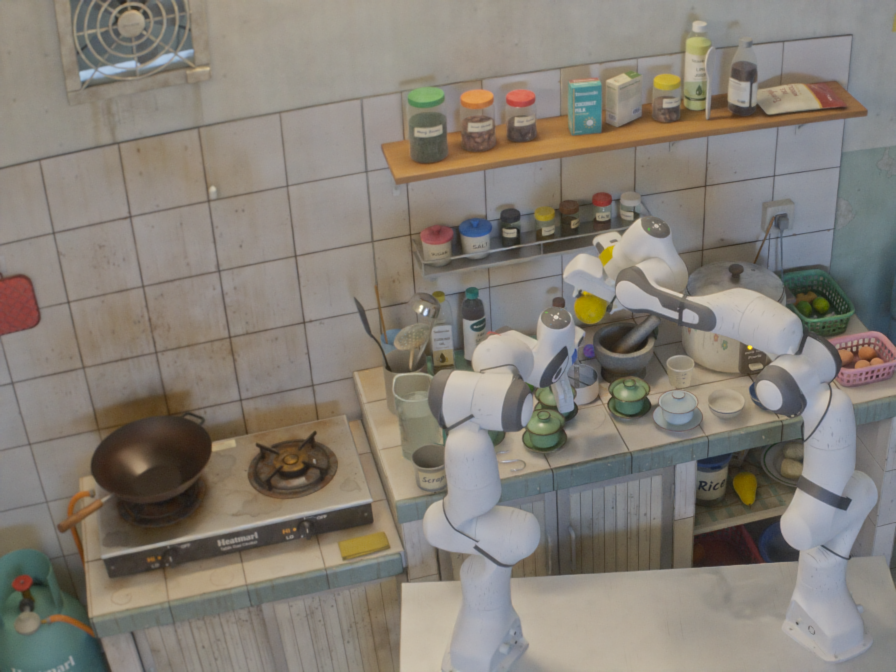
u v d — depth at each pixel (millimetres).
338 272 3599
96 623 3226
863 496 3216
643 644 3333
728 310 3079
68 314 3349
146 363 3522
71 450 3574
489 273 3780
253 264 3486
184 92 3155
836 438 3062
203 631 3430
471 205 3638
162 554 3334
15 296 3238
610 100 3506
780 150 3897
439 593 3428
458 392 2898
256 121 3267
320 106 3312
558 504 3589
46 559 3505
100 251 3290
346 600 3523
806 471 3140
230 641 3482
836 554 3253
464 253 3627
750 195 3949
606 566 3784
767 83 3754
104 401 3533
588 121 3480
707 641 3351
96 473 3323
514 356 2977
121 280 3359
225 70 3166
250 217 3409
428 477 3387
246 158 3312
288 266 3531
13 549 3671
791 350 3058
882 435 3939
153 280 3396
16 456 3512
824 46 3750
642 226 3181
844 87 3851
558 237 3727
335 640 3587
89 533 3460
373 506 3609
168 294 3436
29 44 2919
